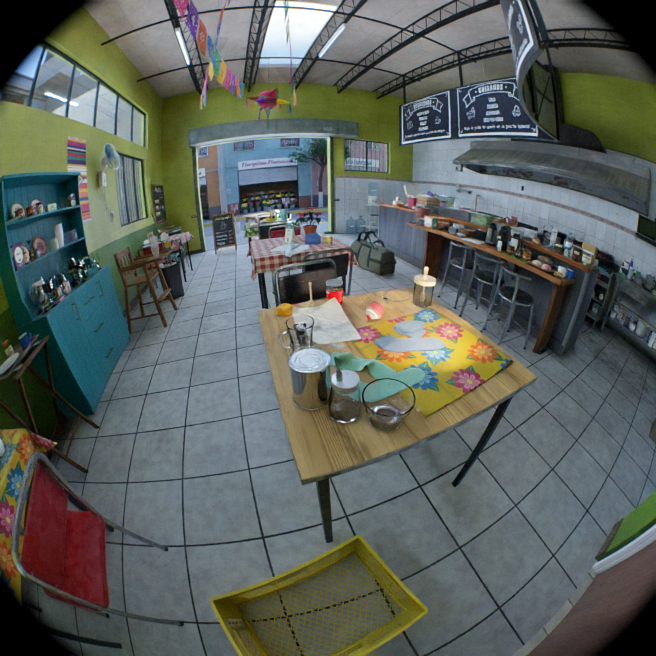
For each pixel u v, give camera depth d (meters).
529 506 0.886
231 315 2.742
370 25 1.912
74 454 1.026
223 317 2.707
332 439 0.556
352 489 1.141
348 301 1.172
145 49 1.336
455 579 0.674
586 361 1.857
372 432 0.570
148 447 1.247
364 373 0.751
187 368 1.944
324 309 1.104
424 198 3.598
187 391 1.713
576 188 2.443
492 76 2.689
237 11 1.270
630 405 1.215
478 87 2.152
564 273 1.648
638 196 1.114
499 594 0.542
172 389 1.719
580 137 1.763
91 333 1.518
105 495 0.878
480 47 1.802
